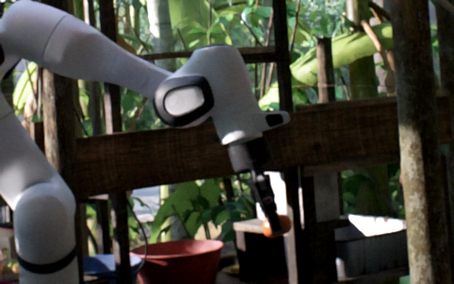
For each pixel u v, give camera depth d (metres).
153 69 2.313
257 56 3.861
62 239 2.251
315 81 6.304
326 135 3.790
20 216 2.224
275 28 3.780
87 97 7.920
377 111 3.932
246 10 7.525
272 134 3.658
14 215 2.252
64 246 2.269
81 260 3.207
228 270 4.162
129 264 3.372
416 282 2.458
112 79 2.303
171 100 2.176
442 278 2.446
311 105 3.791
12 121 2.314
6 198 2.360
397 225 4.279
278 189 3.938
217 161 3.525
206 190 6.989
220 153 3.534
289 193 3.750
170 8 7.559
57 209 2.226
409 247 2.475
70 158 3.200
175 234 7.299
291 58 6.526
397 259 4.057
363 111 3.894
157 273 3.859
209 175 3.504
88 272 3.916
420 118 2.455
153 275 3.869
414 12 2.464
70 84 3.223
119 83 2.314
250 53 3.890
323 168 3.802
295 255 3.738
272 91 6.382
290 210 3.748
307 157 3.736
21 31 2.229
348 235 4.462
